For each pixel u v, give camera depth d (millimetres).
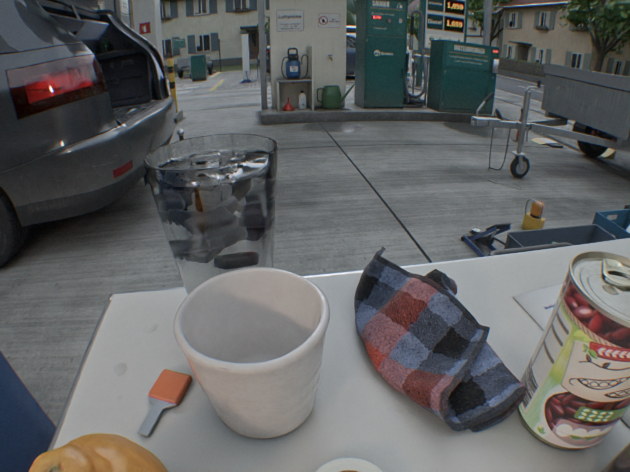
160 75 2540
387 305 275
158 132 2062
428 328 257
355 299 304
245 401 175
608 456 178
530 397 200
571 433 176
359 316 291
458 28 8245
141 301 324
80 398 221
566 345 170
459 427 204
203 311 214
